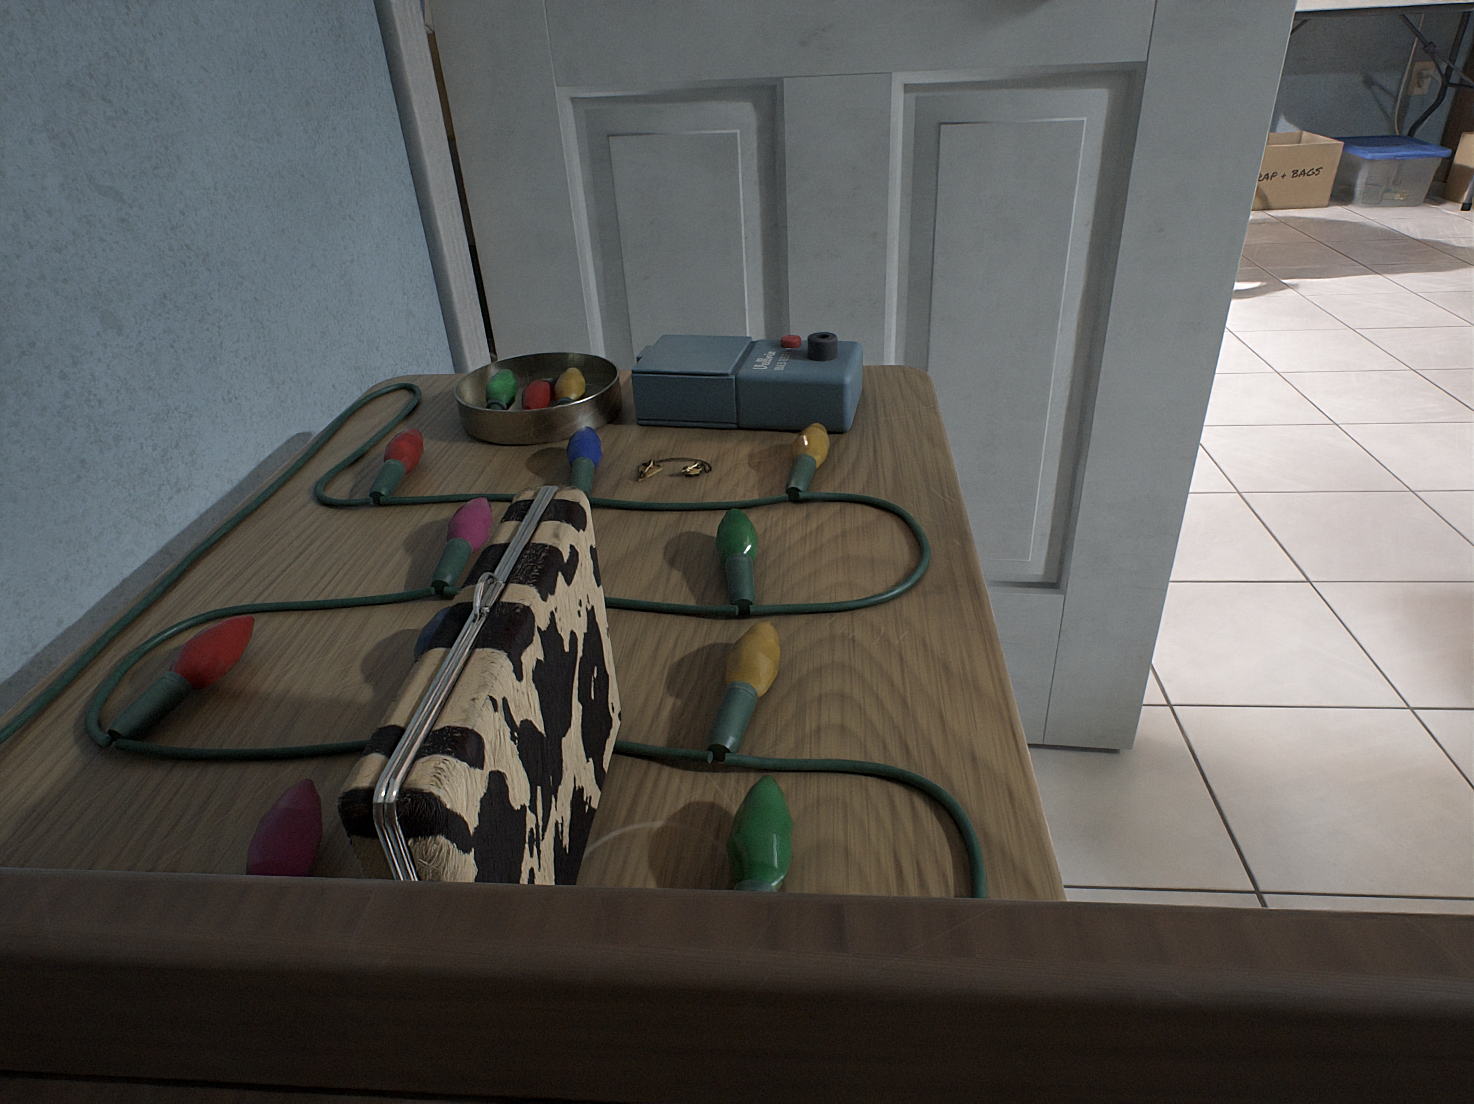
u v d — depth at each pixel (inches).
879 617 14.54
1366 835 42.66
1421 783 45.14
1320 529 65.35
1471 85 148.86
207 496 22.70
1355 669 52.51
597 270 39.02
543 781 8.83
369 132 30.74
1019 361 38.04
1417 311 102.99
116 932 4.17
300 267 26.71
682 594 15.37
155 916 4.22
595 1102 4.50
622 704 13.08
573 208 37.44
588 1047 4.19
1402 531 64.59
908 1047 4.00
